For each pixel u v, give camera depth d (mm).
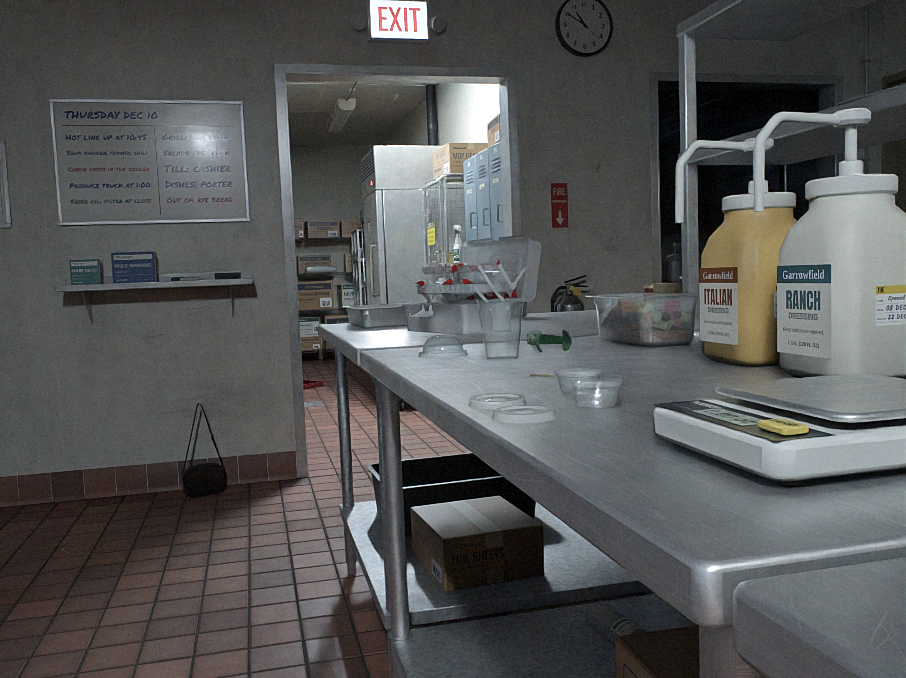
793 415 665
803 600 390
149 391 4187
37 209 3998
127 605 2741
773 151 1785
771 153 1817
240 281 4025
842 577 416
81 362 4098
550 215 4644
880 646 341
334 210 10769
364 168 6712
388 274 6280
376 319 2604
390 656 1996
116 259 3979
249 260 4260
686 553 461
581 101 4638
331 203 10753
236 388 4292
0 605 2785
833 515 517
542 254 4649
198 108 4134
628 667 1077
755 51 4882
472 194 5451
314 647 2369
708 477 621
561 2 4567
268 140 4238
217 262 4222
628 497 576
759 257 1233
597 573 2182
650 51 4718
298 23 4232
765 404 676
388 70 4359
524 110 4561
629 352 1550
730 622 446
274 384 4338
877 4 5061
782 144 1683
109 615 2658
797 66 4958
